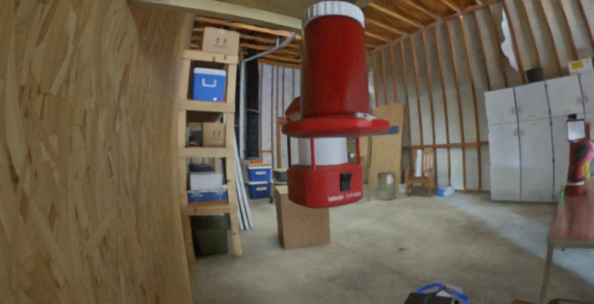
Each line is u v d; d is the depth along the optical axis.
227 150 2.415
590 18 3.000
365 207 4.592
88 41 0.133
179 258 1.066
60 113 0.098
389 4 5.999
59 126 0.097
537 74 3.505
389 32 7.110
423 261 2.137
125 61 0.260
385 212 4.142
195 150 2.203
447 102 5.762
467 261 1.968
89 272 0.103
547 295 1.090
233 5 0.303
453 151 5.540
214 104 2.393
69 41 0.101
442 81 5.817
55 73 0.088
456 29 5.574
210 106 2.363
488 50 4.895
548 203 3.071
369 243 2.768
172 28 0.827
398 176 6.304
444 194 4.847
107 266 0.143
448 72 5.764
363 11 6.486
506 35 4.452
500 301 1.226
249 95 7.563
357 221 3.713
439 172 5.807
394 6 6.024
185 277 1.201
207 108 2.341
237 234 2.344
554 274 1.299
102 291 0.114
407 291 1.629
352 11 0.225
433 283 1.692
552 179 3.092
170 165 1.237
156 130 0.653
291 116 0.331
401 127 6.642
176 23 0.956
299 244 2.683
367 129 0.193
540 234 2.112
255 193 5.382
